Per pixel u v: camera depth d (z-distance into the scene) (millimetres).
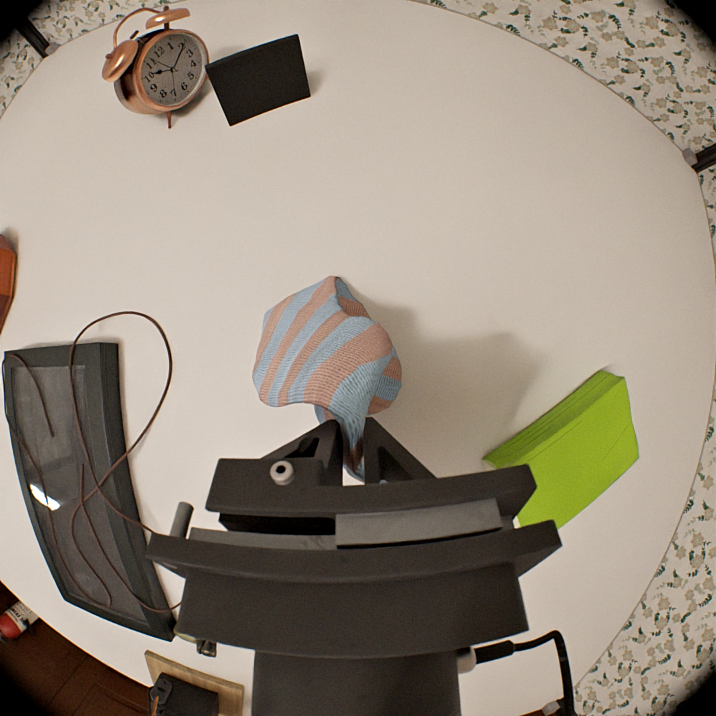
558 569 292
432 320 282
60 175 255
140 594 232
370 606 53
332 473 97
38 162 250
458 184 285
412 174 282
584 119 300
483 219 286
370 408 270
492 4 248
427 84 285
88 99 255
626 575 302
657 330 302
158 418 266
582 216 295
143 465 265
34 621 419
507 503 72
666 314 304
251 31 272
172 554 59
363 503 70
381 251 280
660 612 243
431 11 288
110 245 263
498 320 286
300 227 276
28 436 241
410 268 281
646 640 230
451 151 285
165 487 266
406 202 282
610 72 270
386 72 282
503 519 69
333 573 57
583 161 297
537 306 289
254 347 273
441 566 55
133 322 265
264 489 74
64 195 256
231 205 272
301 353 174
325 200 277
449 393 283
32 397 242
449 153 285
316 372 139
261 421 273
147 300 266
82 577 242
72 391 231
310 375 141
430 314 282
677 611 208
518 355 287
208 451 269
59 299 258
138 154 264
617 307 297
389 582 57
